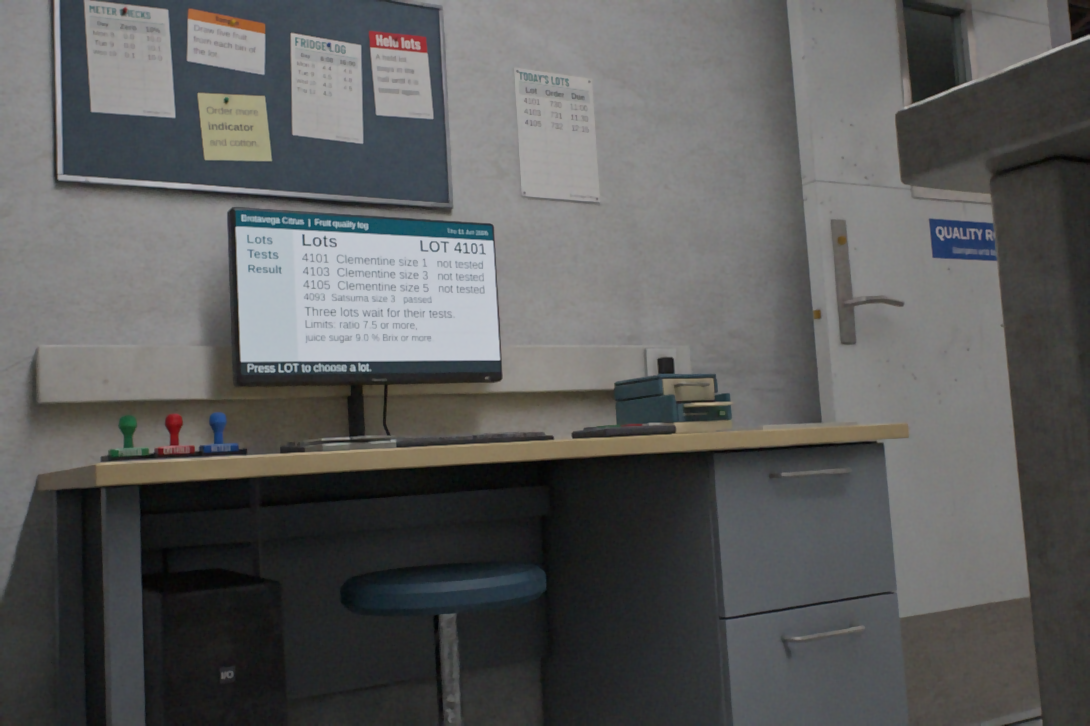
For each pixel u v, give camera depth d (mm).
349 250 2037
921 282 2661
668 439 1729
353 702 2124
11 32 1944
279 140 2157
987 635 2636
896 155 2668
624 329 2542
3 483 1860
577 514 2193
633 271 2573
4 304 1891
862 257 2577
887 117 2667
